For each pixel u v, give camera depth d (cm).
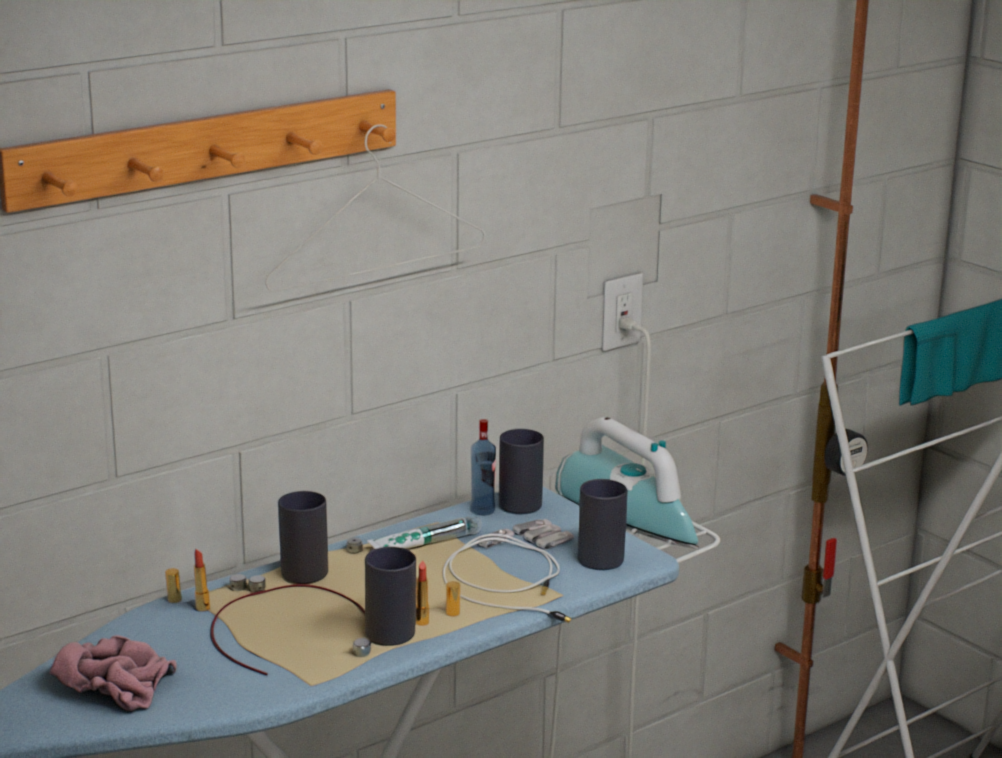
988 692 388.5
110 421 265.0
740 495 355.4
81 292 255.7
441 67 281.4
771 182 333.9
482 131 290.0
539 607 263.1
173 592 262.3
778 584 371.5
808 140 336.5
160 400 268.8
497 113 290.7
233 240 268.1
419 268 290.6
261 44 261.3
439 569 273.4
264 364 278.1
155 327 264.6
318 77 268.5
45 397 257.2
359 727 312.8
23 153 242.4
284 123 265.4
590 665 343.8
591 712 348.0
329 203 276.4
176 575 261.6
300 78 266.7
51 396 257.7
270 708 237.4
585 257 311.6
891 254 361.0
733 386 344.5
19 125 242.6
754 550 363.1
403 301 290.7
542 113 296.3
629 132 309.0
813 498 357.3
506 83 290.0
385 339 290.8
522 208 299.8
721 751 376.3
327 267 279.7
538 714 339.2
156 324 264.5
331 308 282.6
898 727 340.1
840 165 343.9
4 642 265.5
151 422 269.1
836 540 358.0
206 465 277.3
